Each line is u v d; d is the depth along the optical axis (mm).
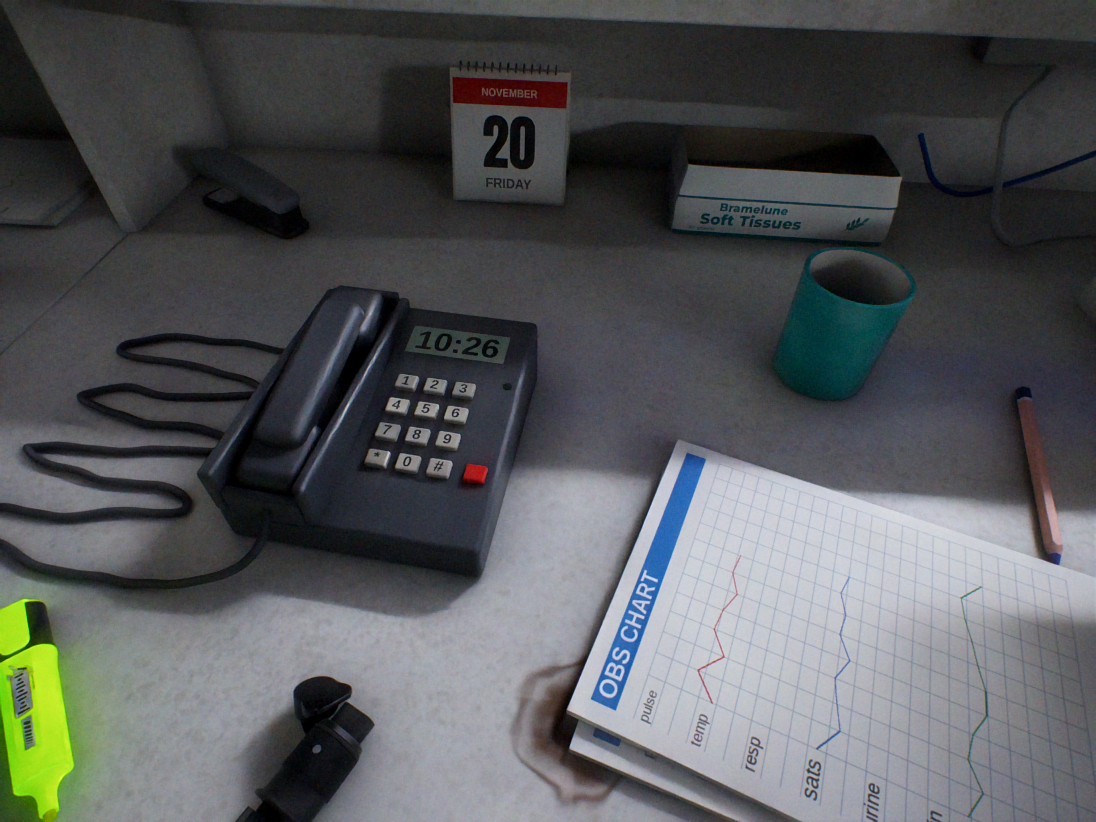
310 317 458
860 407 496
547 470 447
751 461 456
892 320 440
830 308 442
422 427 417
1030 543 410
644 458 456
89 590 377
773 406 495
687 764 305
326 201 714
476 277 612
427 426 417
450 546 368
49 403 485
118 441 459
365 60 730
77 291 587
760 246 661
